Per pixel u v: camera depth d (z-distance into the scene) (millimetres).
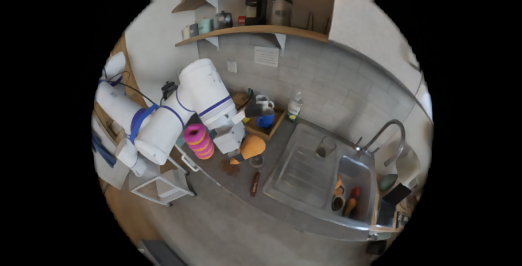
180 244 591
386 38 70
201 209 975
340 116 549
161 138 182
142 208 700
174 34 451
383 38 77
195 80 202
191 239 689
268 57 545
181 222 802
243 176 445
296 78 557
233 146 270
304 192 406
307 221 320
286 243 781
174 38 475
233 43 570
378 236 324
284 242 791
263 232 876
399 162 333
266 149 540
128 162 382
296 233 857
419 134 190
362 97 405
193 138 372
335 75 429
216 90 231
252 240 806
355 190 465
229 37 546
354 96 432
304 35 240
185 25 471
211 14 443
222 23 356
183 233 711
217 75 238
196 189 1129
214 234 801
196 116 500
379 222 286
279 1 221
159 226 648
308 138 602
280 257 660
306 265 542
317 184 428
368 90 363
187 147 515
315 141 590
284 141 577
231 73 757
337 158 510
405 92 202
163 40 406
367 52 133
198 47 705
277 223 949
